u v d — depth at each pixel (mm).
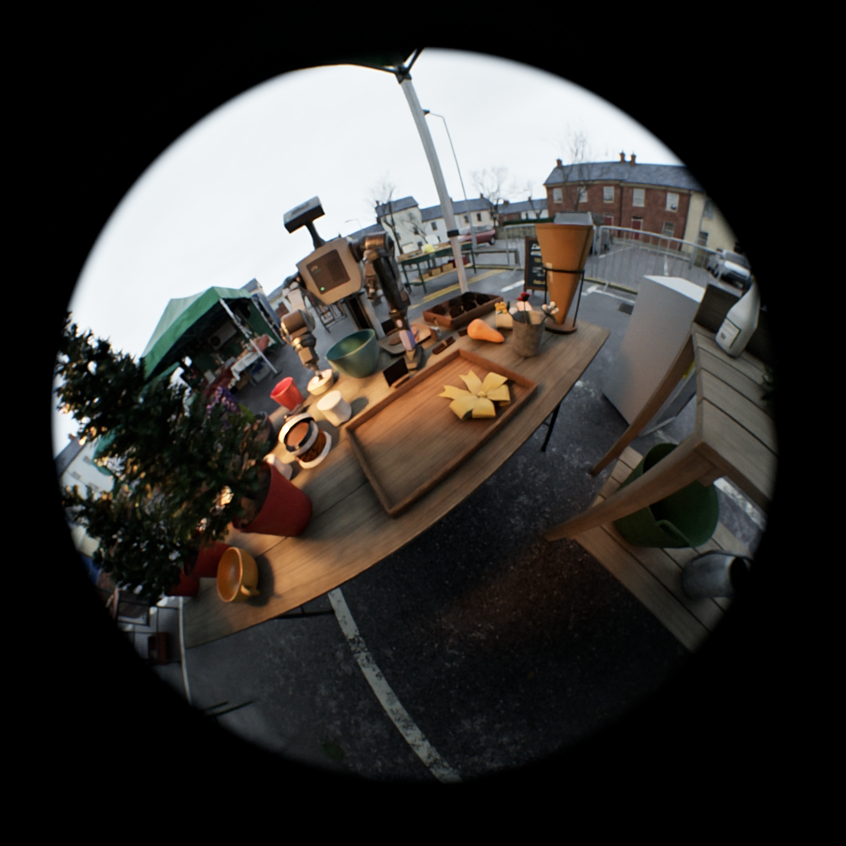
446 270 3870
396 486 342
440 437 384
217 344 4052
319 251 619
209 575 225
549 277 410
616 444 590
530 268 2029
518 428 348
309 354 433
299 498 332
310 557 290
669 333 430
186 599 223
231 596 209
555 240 305
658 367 548
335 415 478
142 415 100
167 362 2683
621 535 390
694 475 104
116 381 66
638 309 562
